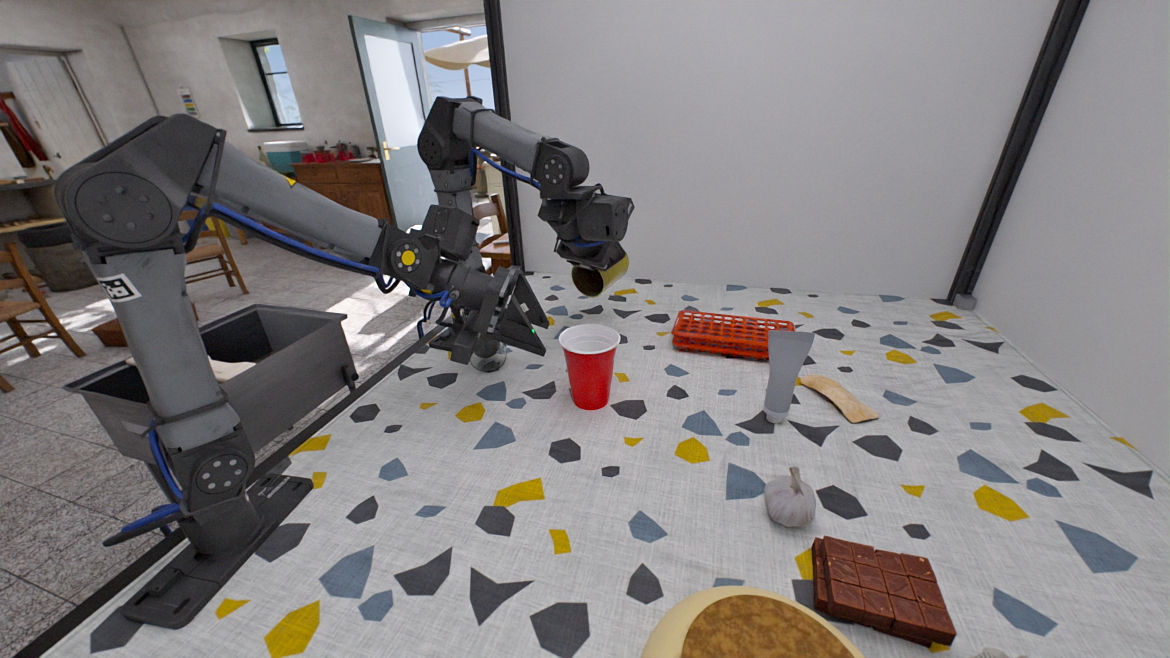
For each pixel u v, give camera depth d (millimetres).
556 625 413
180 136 357
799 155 978
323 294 3633
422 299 3443
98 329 2871
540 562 471
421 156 778
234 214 389
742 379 762
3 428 2167
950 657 376
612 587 443
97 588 1390
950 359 790
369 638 409
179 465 427
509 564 470
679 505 529
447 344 900
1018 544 466
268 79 5173
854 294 1064
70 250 3912
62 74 4858
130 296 370
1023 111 821
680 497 540
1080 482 535
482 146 731
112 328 3196
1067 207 734
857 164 954
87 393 1281
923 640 382
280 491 562
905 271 1018
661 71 986
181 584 454
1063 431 614
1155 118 600
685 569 457
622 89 1025
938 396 696
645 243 1172
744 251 1105
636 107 1033
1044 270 770
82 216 327
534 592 442
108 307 3576
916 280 1019
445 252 620
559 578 454
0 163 4231
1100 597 414
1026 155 842
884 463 575
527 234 1263
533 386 769
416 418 703
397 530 514
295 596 448
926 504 516
